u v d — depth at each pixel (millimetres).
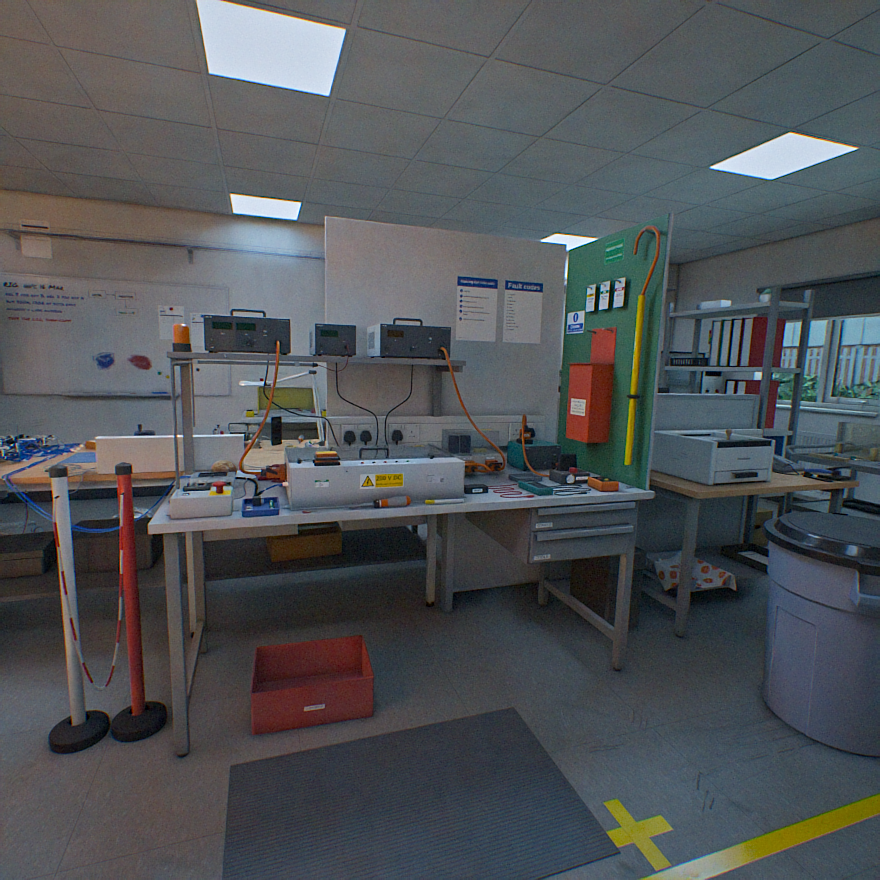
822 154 3126
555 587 2665
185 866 1310
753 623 2669
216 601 2762
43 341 4398
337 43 2166
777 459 2894
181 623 1606
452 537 2662
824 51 2135
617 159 3269
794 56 2175
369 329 2232
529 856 1357
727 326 3471
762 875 1325
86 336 4492
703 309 3629
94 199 4372
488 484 2113
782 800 1561
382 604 2776
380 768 1641
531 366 2641
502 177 3632
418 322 2420
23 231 4108
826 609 1743
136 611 1742
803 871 1339
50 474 1602
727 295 5725
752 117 2698
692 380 4094
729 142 2994
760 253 5338
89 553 2418
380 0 1904
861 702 1723
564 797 1548
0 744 1706
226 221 4720
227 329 1863
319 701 1821
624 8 1913
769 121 2735
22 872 1285
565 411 2602
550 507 1932
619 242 2185
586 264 2408
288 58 2281
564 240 5355
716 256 5851
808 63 2220
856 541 1715
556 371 2691
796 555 1811
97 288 4466
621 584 2160
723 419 3132
